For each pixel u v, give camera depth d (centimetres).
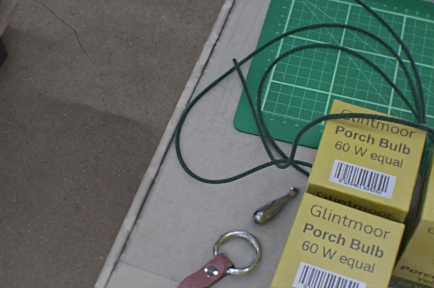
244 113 57.1
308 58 59.7
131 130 156.8
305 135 55.9
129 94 161.6
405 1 62.6
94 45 169.1
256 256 50.5
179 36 169.6
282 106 57.3
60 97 161.8
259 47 60.0
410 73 58.6
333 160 41.8
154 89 162.1
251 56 59.5
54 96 162.0
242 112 57.1
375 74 58.7
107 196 148.7
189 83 58.6
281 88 58.2
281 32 61.1
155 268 50.9
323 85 58.2
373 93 57.7
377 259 38.6
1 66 166.9
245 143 56.0
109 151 154.2
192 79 58.8
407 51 59.4
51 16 174.2
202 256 51.3
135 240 52.1
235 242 51.8
